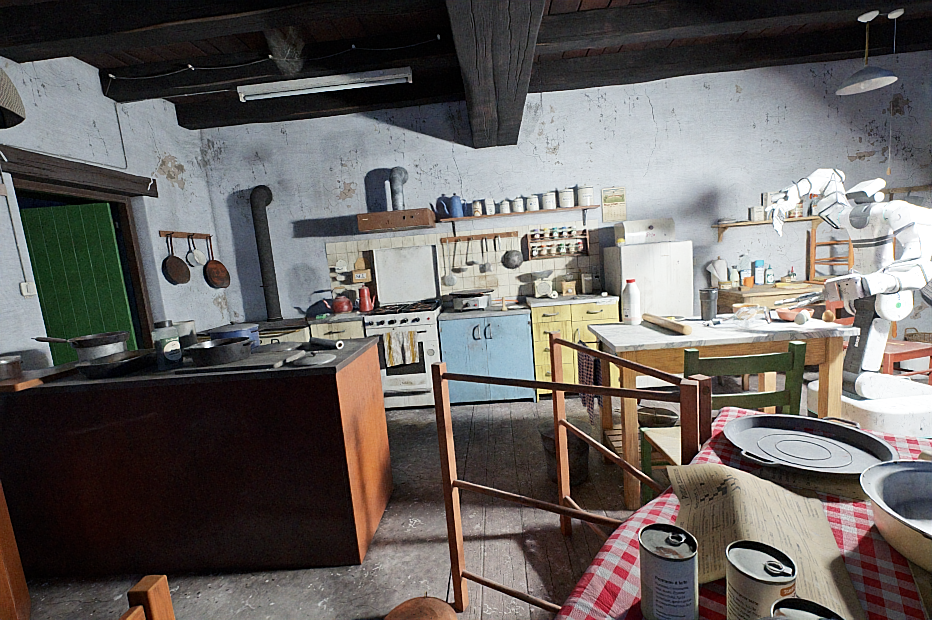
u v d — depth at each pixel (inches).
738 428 42.45
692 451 40.60
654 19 107.75
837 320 118.11
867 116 143.27
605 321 135.22
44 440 71.31
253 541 71.87
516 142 147.38
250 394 68.19
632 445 78.01
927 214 72.95
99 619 64.54
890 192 145.44
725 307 154.30
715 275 147.90
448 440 57.10
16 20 88.97
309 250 159.63
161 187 135.65
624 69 134.76
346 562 71.49
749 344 75.10
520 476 95.44
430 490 92.76
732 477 30.39
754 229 150.11
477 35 73.92
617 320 134.98
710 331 78.93
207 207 157.08
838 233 148.75
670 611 21.31
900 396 84.47
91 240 126.70
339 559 71.48
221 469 70.32
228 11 86.77
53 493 72.64
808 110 143.85
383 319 138.31
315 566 71.91
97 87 115.96
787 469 34.53
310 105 141.59
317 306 162.52
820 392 76.56
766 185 147.90
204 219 154.87
